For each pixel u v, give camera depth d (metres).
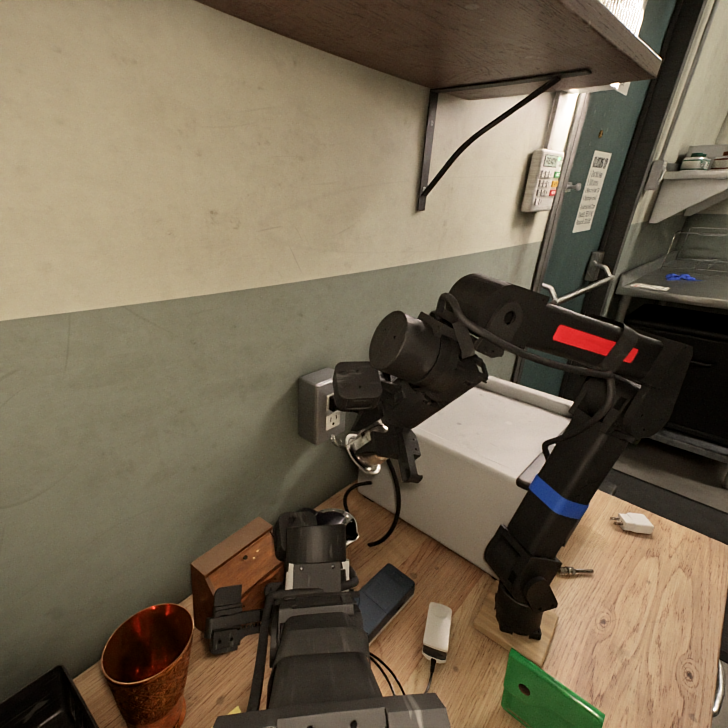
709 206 3.010
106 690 0.588
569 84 0.737
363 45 0.566
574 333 0.473
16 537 0.500
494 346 0.429
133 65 0.455
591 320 0.475
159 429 0.580
